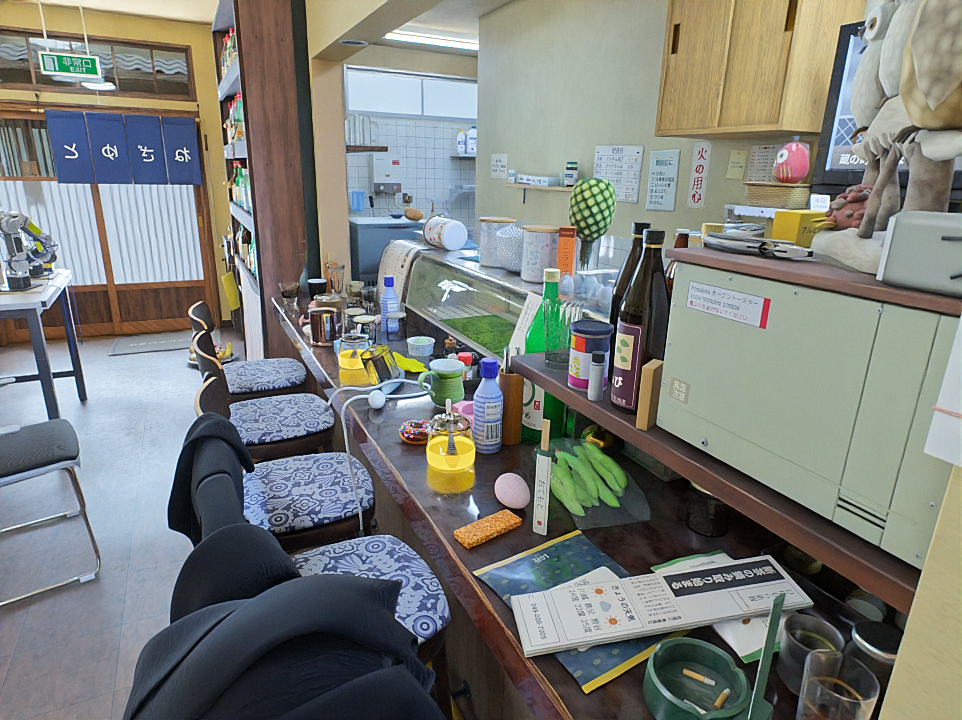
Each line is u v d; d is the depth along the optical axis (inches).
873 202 25.66
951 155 19.96
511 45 163.47
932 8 19.33
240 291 165.69
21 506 107.12
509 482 42.22
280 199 111.33
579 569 35.85
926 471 21.39
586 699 27.53
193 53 197.74
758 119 84.26
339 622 22.46
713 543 39.48
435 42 197.69
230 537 36.93
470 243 97.93
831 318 23.93
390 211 234.01
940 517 20.08
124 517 104.69
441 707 50.82
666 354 32.63
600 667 29.08
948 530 19.90
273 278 114.75
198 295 220.89
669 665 29.15
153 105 196.75
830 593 34.68
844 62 73.53
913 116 20.98
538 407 52.22
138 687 26.20
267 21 102.34
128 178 196.77
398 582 27.87
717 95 89.08
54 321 203.96
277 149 108.70
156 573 90.72
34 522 101.66
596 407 38.39
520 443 53.17
